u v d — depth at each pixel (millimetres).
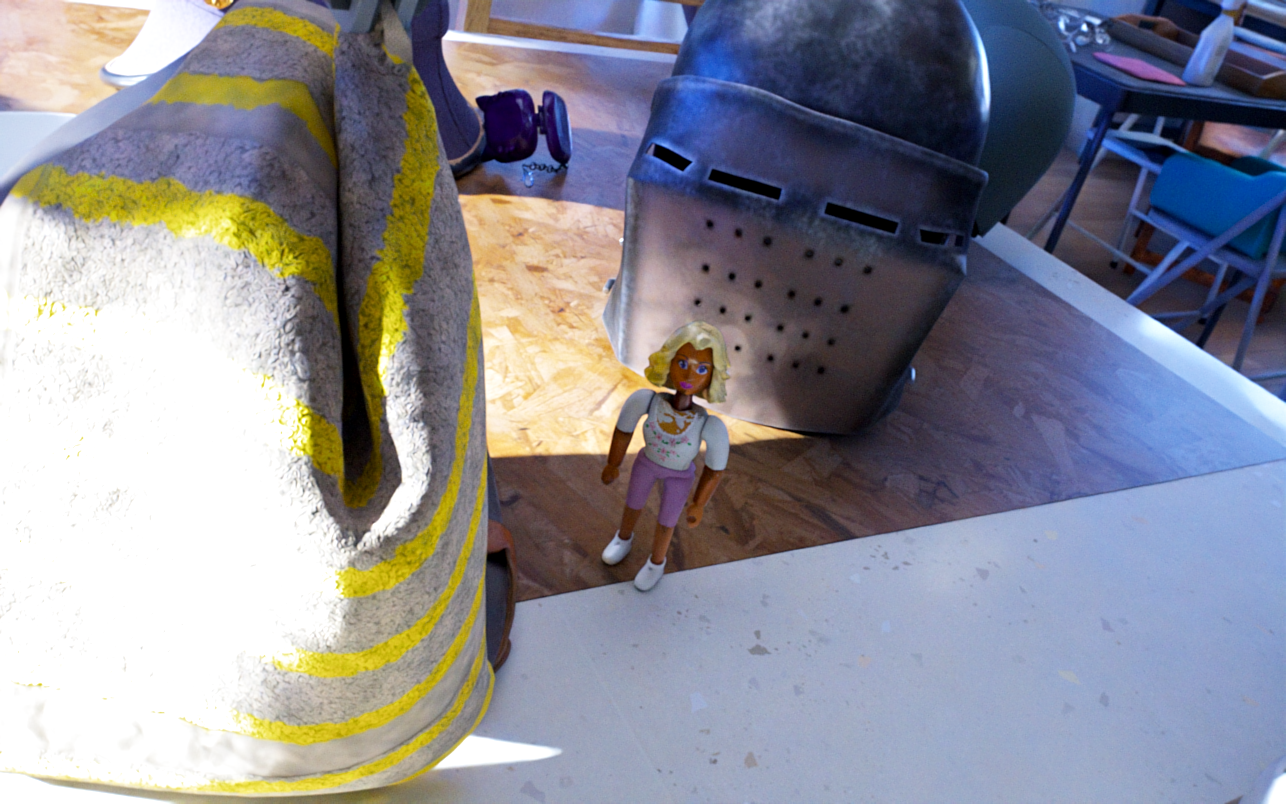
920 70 603
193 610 315
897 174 596
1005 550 624
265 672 311
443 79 916
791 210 597
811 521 601
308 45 318
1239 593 644
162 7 843
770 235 605
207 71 306
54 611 329
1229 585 649
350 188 297
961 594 578
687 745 445
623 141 1096
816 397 659
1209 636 599
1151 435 799
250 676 314
